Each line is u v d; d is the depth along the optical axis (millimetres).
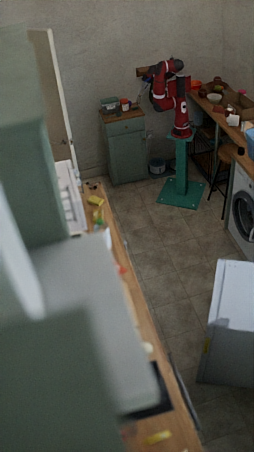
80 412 394
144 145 3943
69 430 376
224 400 2263
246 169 2764
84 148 4153
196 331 2744
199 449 1308
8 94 1130
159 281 3165
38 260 1208
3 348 471
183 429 1398
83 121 3946
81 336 480
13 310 798
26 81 1196
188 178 4198
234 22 3364
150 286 3135
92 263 1178
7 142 999
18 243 929
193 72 3895
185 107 3315
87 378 431
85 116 3916
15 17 3093
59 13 3179
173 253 3389
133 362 902
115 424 379
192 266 3248
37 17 3149
